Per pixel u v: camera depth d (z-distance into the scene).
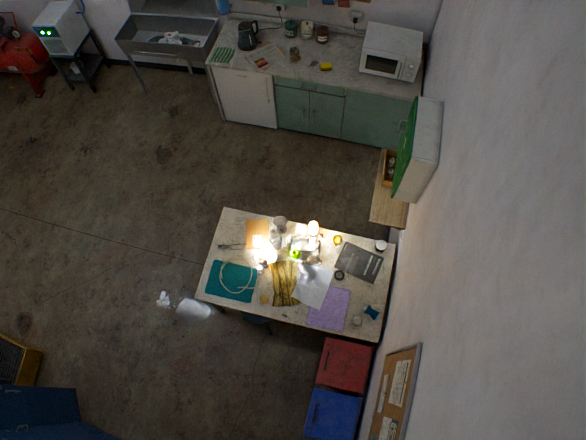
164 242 3.678
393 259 2.997
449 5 2.489
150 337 3.357
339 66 3.258
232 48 3.368
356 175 3.885
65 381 3.205
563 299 0.666
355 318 2.616
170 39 3.651
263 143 4.043
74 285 3.537
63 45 3.667
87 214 3.805
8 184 3.974
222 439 3.038
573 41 0.753
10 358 2.994
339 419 2.547
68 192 3.905
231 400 3.157
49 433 2.349
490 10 1.472
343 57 3.296
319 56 3.305
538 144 0.904
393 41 3.010
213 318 3.412
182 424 3.083
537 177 0.885
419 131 2.157
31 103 4.396
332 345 2.733
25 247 3.689
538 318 0.745
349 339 3.322
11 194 3.924
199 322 3.400
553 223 0.768
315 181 3.871
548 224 0.790
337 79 3.205
